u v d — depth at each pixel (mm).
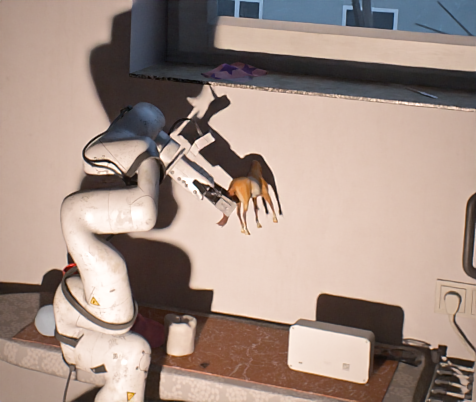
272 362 2459
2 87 2864
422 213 2566
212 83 2679
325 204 2636
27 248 2901
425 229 2569
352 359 2372
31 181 2873
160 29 2924
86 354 2129
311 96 2613
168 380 2386
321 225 2645
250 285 2721
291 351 2419
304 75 2833
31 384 2949
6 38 2843
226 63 2922
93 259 2008
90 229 2033
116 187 2058
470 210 1875
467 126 2509
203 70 2838
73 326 2127
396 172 2573
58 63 2806
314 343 2398
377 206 2597
